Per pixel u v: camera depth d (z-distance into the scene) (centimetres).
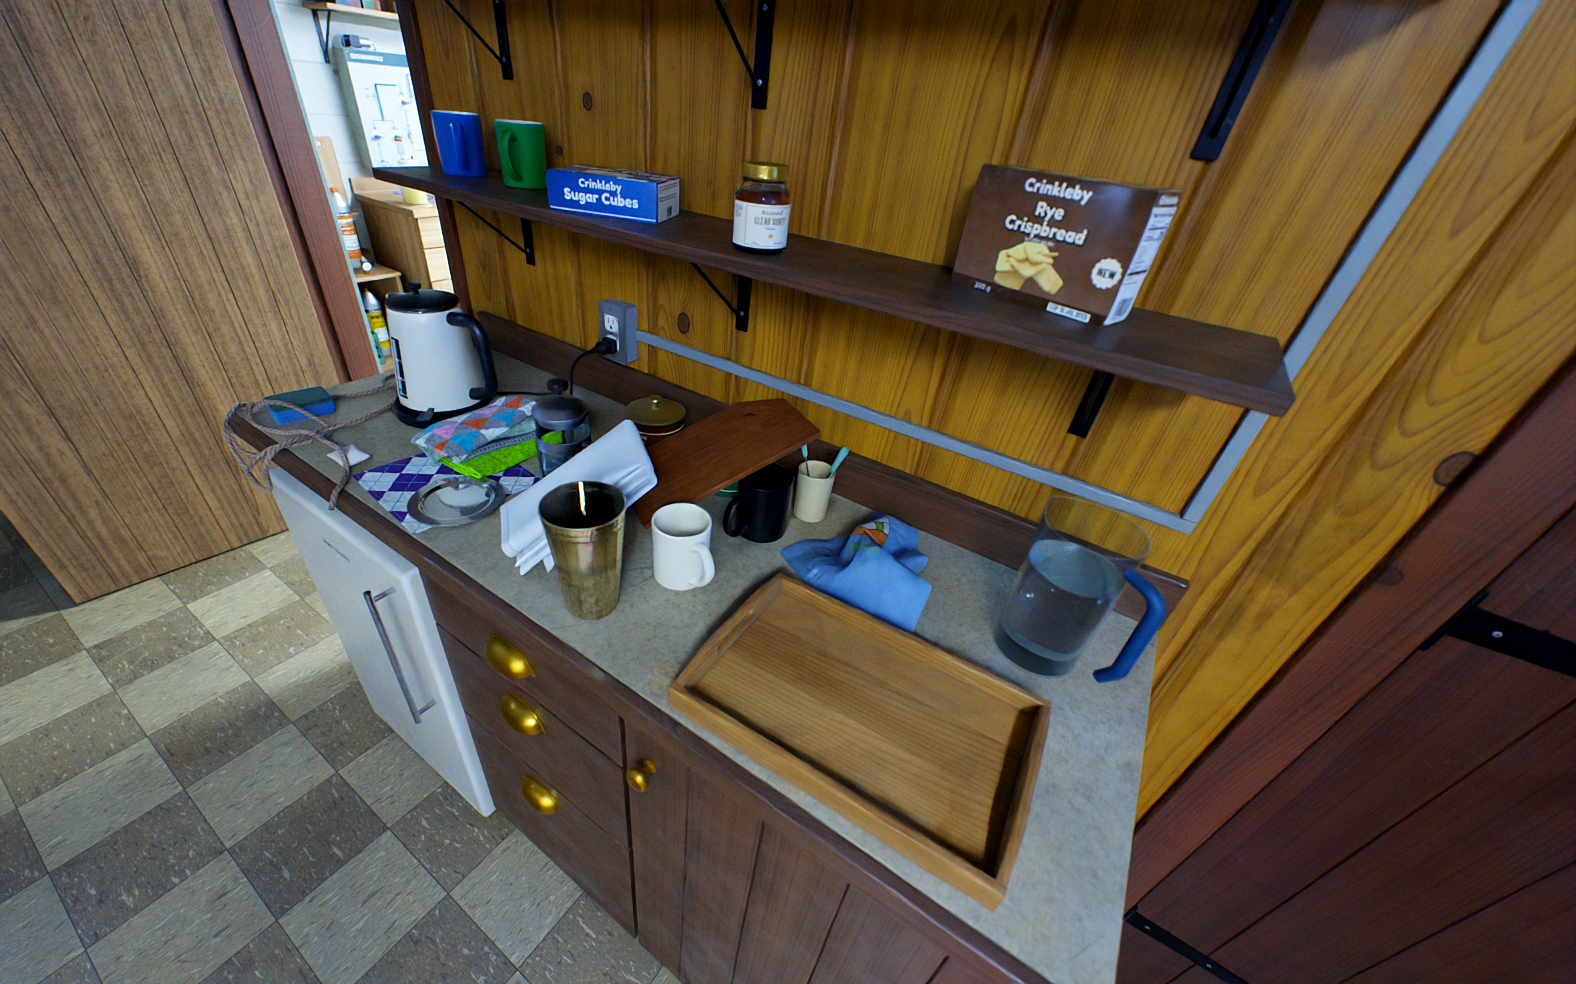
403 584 93.1
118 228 153.1
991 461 85.2
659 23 85.9
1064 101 64.1
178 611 181.5
